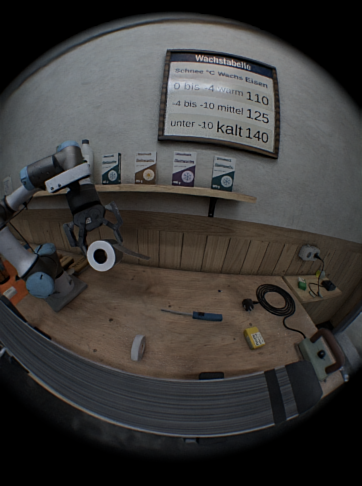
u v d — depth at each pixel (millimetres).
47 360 115
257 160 436
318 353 177
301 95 242
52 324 301
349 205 401
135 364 261
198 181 504
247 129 379
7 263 485
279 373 122
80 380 109
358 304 536
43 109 354
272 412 63
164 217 581
